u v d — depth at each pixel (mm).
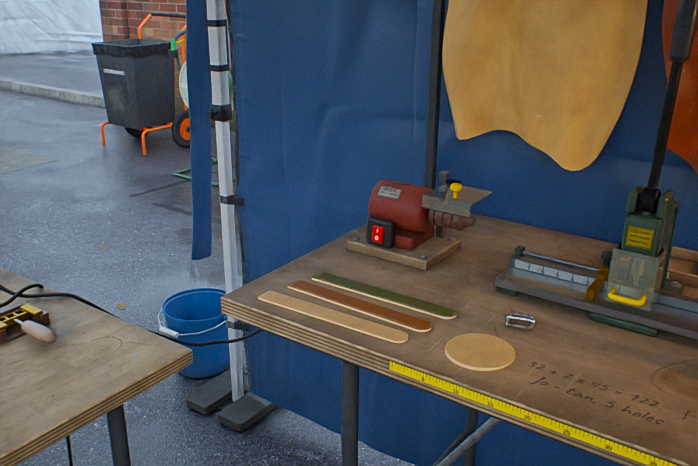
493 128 1467
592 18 1264
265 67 1877
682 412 856
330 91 1777
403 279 1217
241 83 1933
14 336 1191
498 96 1438
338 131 1799
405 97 1652
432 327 1055
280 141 1923
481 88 1441
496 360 954
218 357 2459
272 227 2035
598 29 1265
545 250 1346
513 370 943
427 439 1923
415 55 1608
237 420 2184
